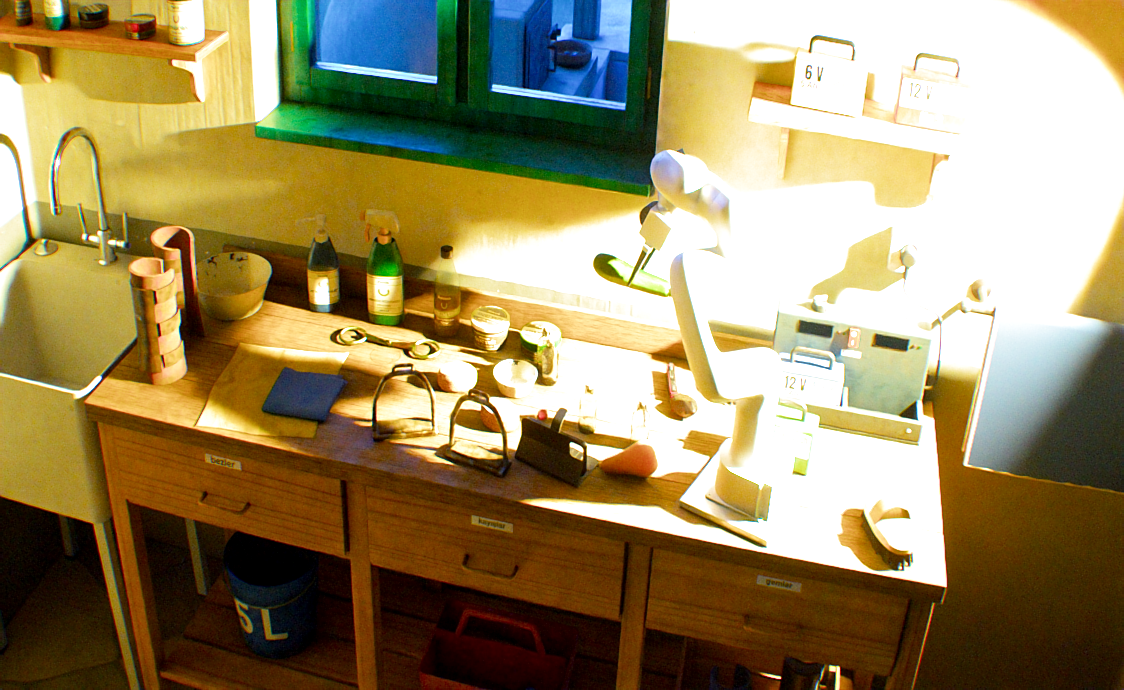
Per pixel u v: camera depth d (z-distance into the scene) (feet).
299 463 7.851
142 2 8.964
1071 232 7.950
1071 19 7.359
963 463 8.479
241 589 9.180
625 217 8.746
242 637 9.711
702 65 8.125
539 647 9.131
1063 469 8.281
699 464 7.938
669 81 8.231
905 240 8.171
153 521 11.311
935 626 9.595
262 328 9.069
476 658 9.371
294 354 8.785
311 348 8.872
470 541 7.808
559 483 7.699
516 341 9.104
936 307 8.437
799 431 7.759
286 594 9.196
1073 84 7.532
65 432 8.425
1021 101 7.671
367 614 8.397
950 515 9.118
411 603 10.185
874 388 8.435
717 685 8.470
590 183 8.590
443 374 8.446
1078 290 8.106
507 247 9.097
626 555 8.159
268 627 9.329
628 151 8.976
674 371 8.715
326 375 8.529
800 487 7.701
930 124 7.490
